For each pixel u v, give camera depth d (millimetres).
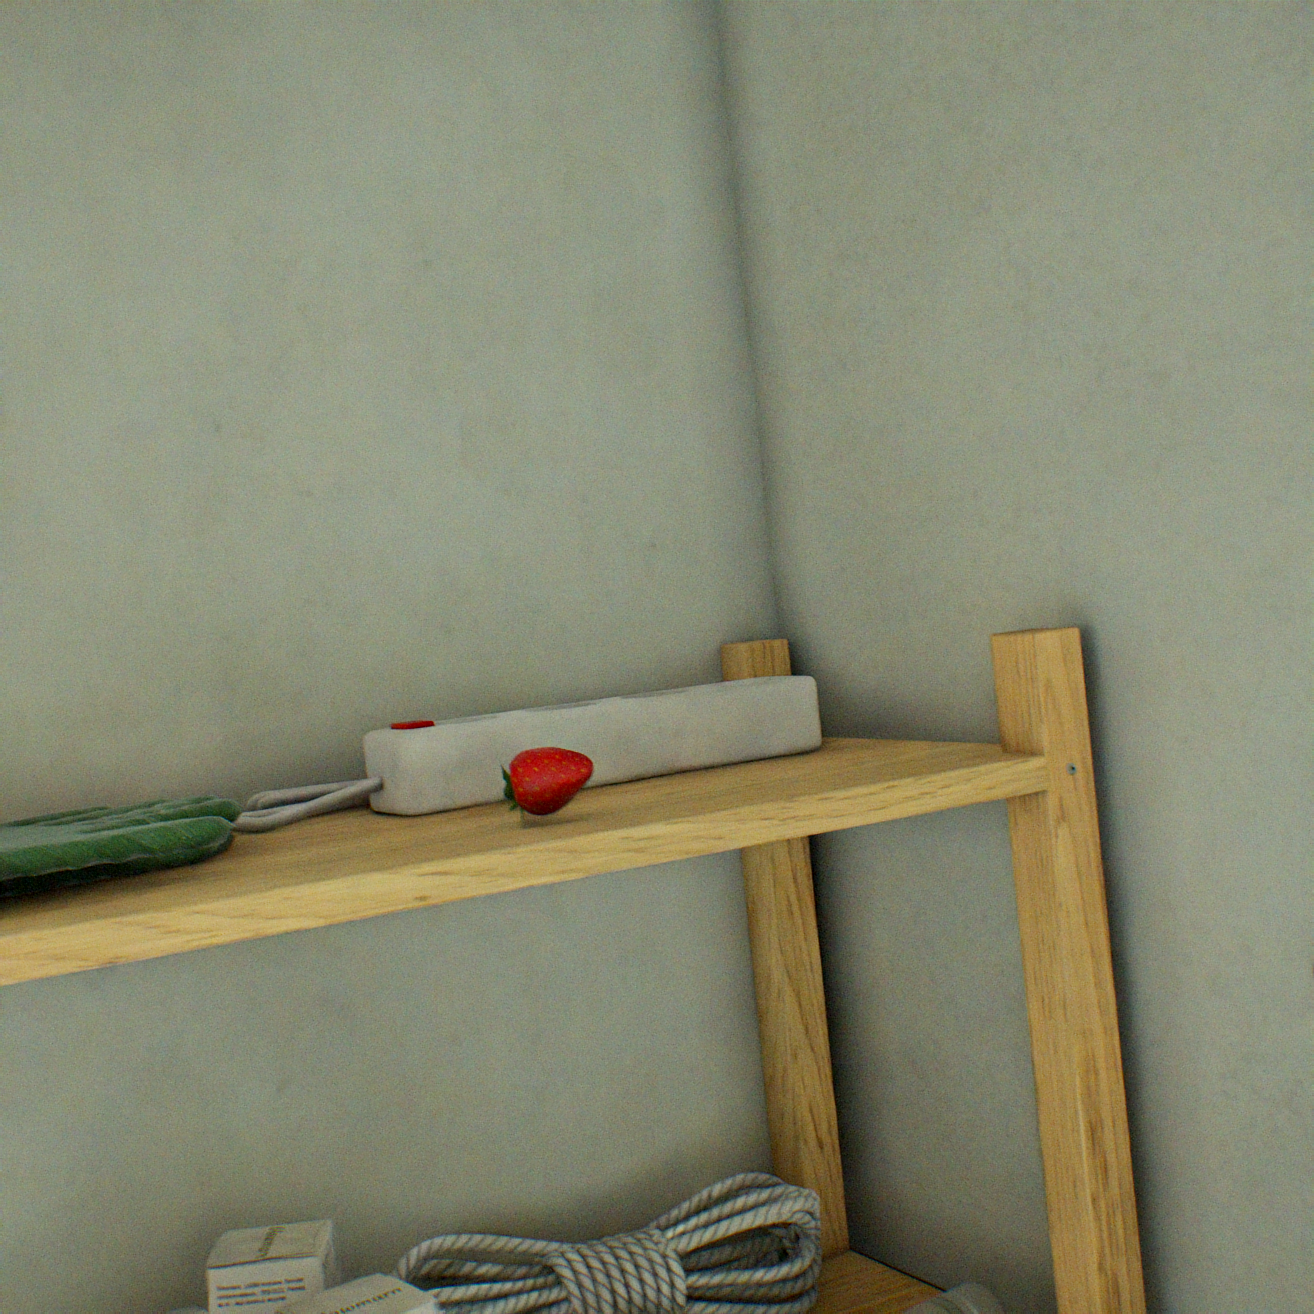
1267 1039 887
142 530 1021
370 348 1088
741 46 1187
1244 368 859
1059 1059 948
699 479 1193
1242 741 882
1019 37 967
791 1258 1109
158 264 1030
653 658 1172
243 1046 1038
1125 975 966
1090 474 953
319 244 1076
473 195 1123
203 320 1041
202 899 733
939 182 1033
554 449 1144
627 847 820
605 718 999
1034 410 984
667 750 1017
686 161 1196
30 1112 982
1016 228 983
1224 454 874
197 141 1043
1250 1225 908
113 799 1009
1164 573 915
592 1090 1141
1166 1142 952
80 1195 993
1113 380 932
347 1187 1064
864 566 1128
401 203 1101
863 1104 1184
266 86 1064
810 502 1170
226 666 1041
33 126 1001
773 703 1053
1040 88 957
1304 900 859
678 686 1180
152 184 1030
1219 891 904
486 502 1121
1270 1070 887
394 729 974
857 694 1147
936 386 1052
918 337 1062
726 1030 1188
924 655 1086
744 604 1206
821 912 1205
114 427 1016
